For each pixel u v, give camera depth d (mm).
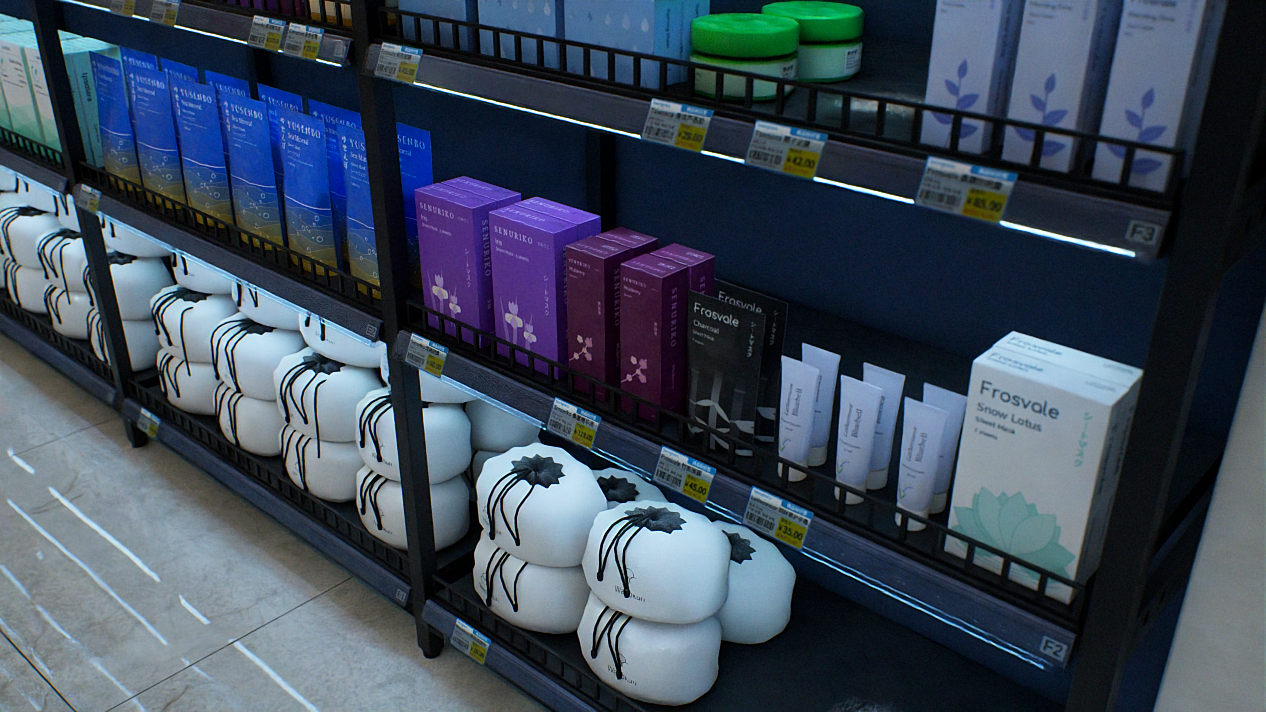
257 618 1716
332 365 1757
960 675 1439
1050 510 891
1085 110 782
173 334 1980
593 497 1457
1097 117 807
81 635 1678
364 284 1429
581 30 1058
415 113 1879
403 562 1648
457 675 1605
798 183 1403
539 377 1268
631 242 1184
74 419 2270
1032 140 800
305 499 1796
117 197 1841
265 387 1860
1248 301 1092
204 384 2002
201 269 1957
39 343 2330
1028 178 786
